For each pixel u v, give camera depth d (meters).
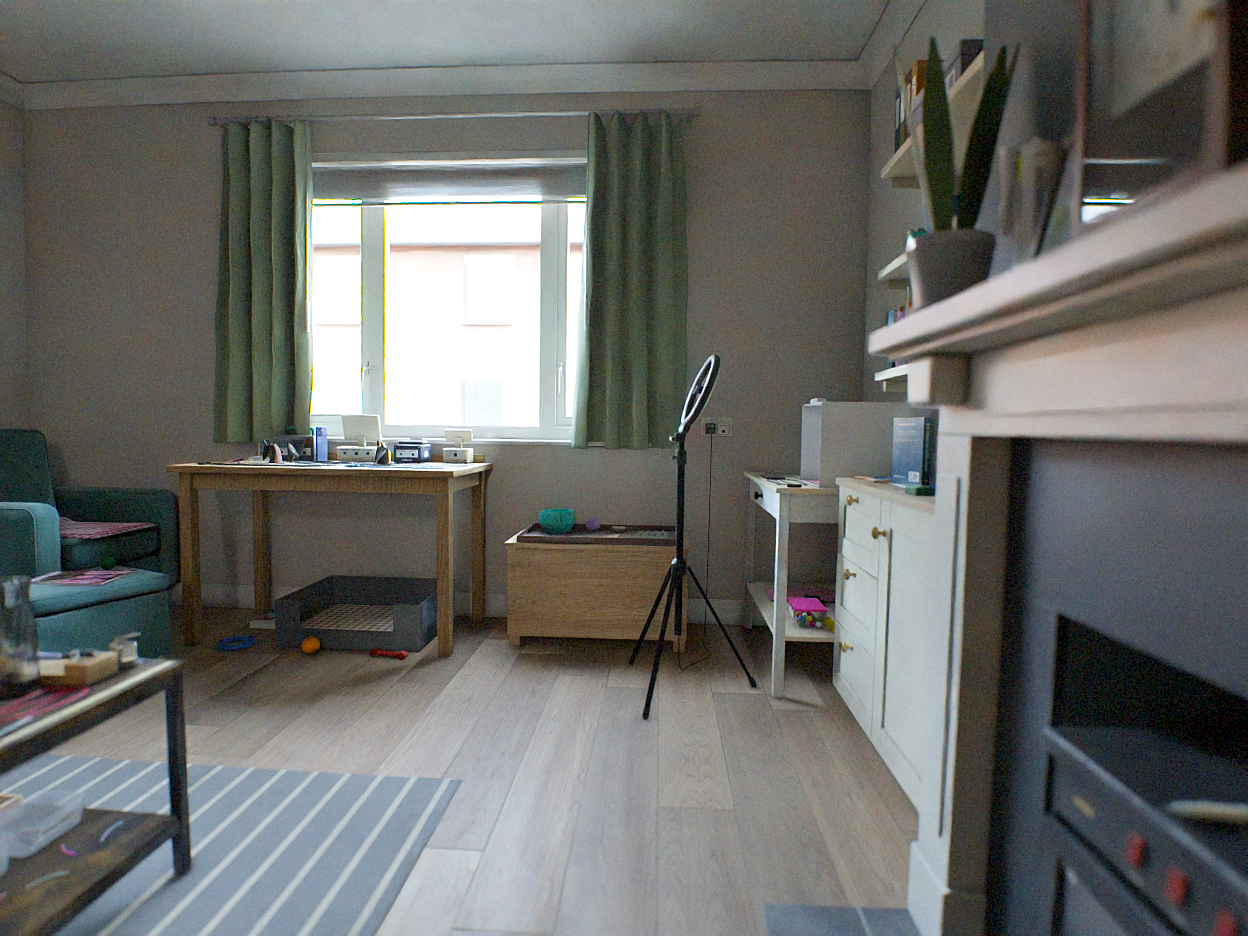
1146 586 0.757
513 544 2.749
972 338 0.913
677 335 3.050
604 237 3.066
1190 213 0.479
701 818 1.567
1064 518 0.918
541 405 3.289
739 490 3.127
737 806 1.620
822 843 1.474
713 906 1.272
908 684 1.564
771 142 3.027
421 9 2.588
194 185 3.195
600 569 2.746
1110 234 0.568
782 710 2.187
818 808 1.613
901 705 1.606
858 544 1.985
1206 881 0.590
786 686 2.394
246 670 2.458
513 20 2.657
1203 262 0.503
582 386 3.005
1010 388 0.937
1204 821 0.644
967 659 1.091
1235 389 0.560
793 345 3.074
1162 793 0.696
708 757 1.865
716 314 3.086
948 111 1.028
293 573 3.278
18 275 3.236
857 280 3.040
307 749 1.868
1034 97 1.039
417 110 3.112
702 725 2.069
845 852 1.442
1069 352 0.799
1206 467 0.674
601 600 2.753
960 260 1.034
